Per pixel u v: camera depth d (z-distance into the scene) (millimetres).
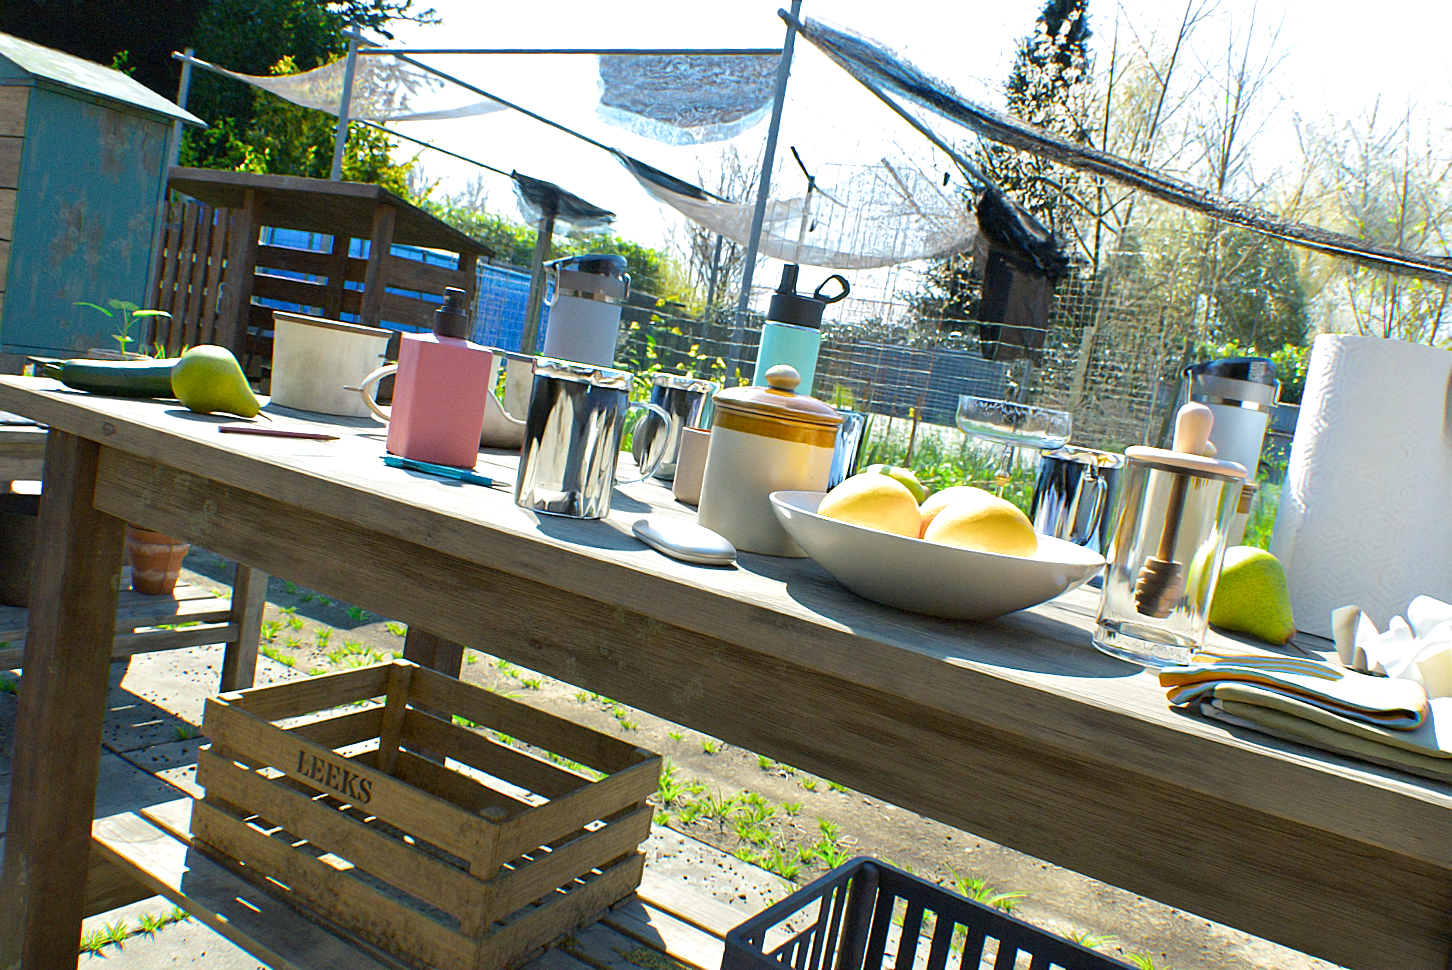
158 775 2092
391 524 910
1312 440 1055
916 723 752
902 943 1254
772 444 927
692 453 1187
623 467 1471
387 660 3056
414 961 1199
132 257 2820
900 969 1254
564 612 904
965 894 2146
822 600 782
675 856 2137
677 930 1380
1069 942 1152
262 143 15234
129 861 1308
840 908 1253
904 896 1253
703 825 2317
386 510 914
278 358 1481
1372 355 1016
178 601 2421
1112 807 687
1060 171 16836
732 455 939
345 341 1469
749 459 932
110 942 1543
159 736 2268
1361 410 1019
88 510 1238
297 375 1467
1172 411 3963
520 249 22195
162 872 1294
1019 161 16954
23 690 1271
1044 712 643
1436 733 581
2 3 18028
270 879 1309
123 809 1928
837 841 2341
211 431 1106
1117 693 656
